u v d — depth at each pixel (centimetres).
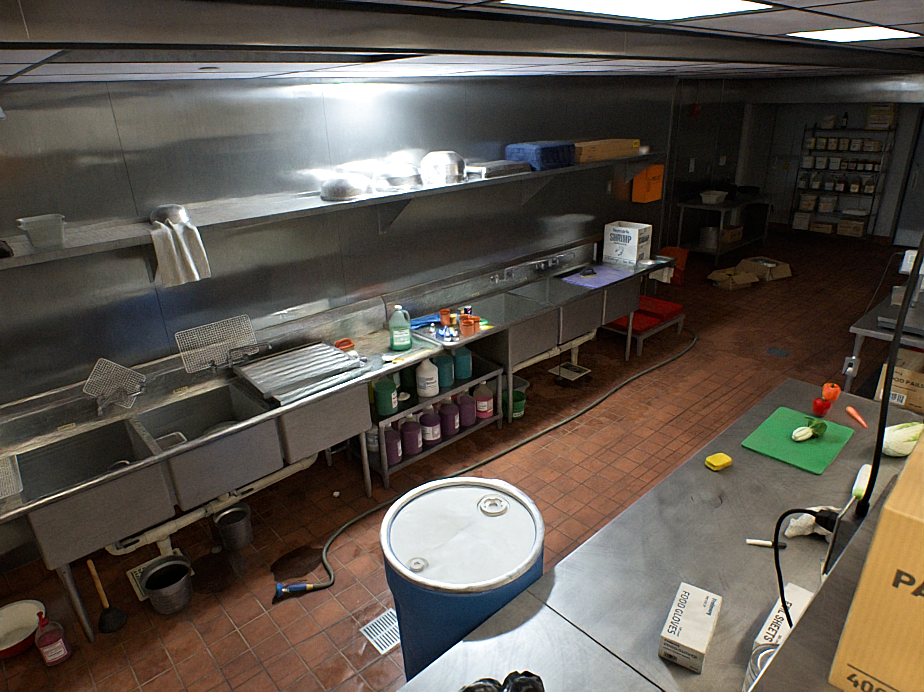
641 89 587.5
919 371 413.1
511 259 524.2
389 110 400.8
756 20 270.3
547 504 379.5
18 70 197.7
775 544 111.8
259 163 351.1
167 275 293.4
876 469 94.6
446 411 429.1
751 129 948.7
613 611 187.8
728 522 224.3
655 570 203.2
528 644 177.6
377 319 436.0
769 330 636.3
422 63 266.5
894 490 55.3
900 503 53.5
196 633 294.6
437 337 422.2
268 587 321.9
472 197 473.8
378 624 296.3
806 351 582.3
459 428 442.3
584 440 448.0
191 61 202.0
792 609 174.4
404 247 441.4
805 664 64.9
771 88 897.9
